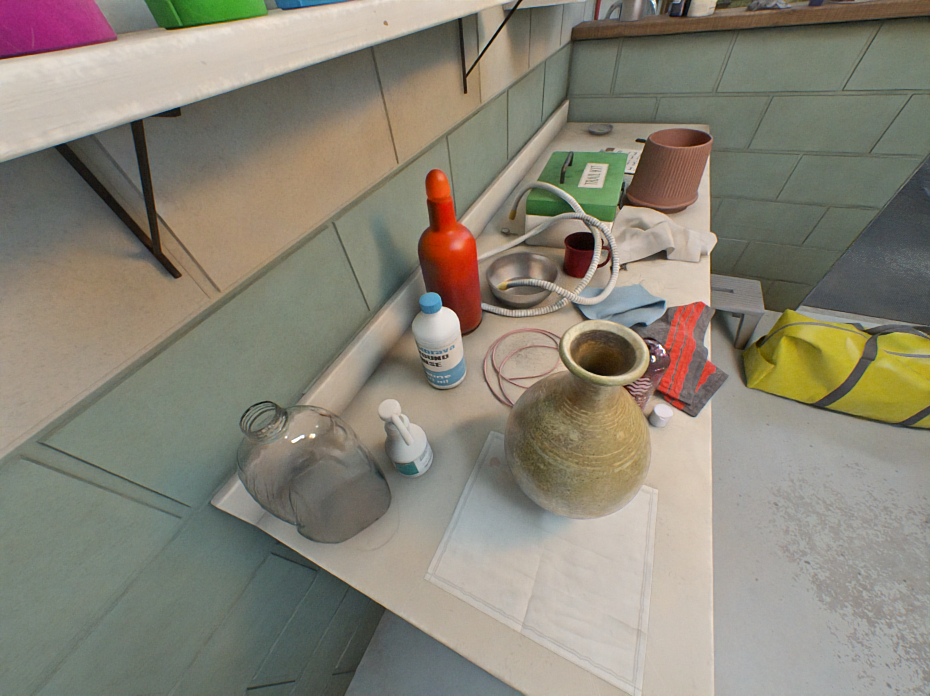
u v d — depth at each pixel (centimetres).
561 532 46.1
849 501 123.9
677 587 41.0
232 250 39.5
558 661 37.7
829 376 136.2
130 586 39.1
